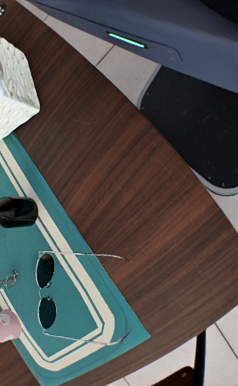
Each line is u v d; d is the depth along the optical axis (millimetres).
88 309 436
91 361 429
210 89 783
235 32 128
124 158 414
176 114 847
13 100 422
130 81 1192
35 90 499
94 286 432
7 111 445
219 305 331
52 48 490
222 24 132
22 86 469
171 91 854
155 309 380
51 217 477
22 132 519
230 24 130
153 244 388
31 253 498
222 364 919
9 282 500
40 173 493
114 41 239
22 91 458
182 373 410
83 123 452
